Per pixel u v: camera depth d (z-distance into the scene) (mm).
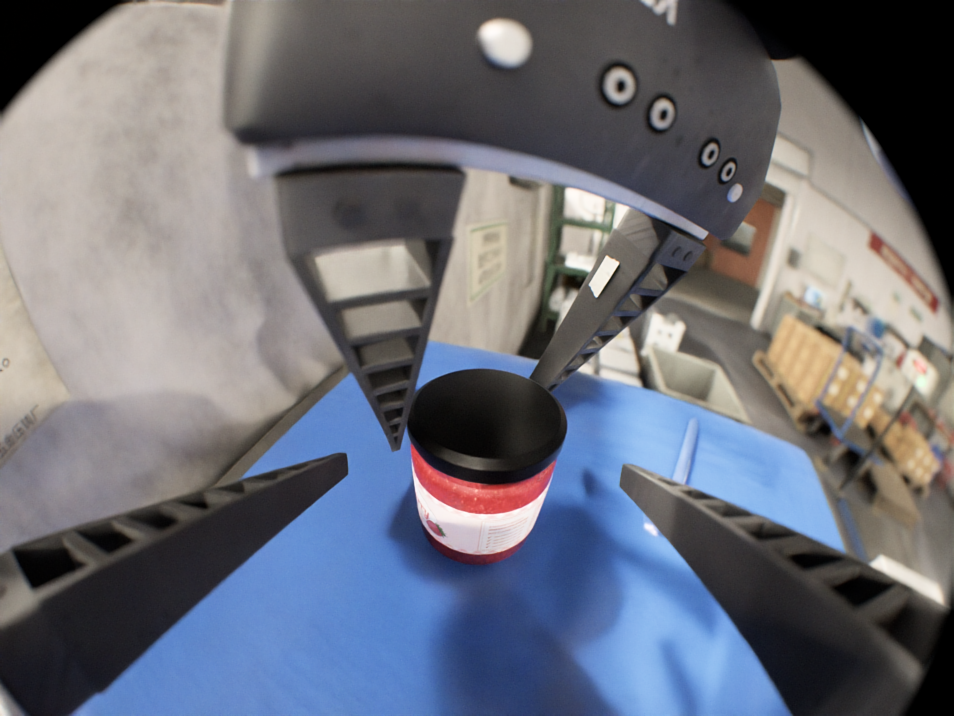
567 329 109
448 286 573
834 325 1791
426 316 64
